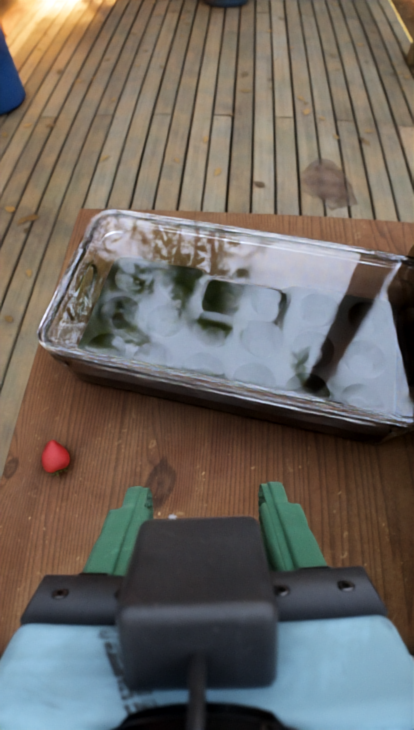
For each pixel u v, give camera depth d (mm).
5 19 2510
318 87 1930
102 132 1816
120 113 1880
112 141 1782
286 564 133
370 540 333
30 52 2241
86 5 2524
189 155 1715
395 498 347
